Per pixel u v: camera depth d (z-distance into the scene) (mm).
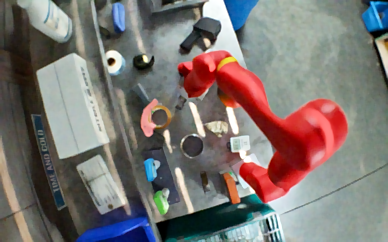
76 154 532
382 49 1851
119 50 1022
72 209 535
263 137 1035
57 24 465
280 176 494
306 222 1902
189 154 980
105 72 530
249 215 1118
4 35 539
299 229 1899
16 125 538
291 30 1929
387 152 1943
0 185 417
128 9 1027
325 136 307
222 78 490
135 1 1029
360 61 1949
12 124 520
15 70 559
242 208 1239
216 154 1027
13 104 542
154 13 970
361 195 1925
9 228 396
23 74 600
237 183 951
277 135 347
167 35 1030
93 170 522
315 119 316
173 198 1006
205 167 1025
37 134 625
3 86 509
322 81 1930
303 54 1928
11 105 537
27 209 483
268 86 1912
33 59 538
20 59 588
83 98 477
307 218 1903
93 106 510
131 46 1024
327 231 1907
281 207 1897
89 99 499
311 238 1901
